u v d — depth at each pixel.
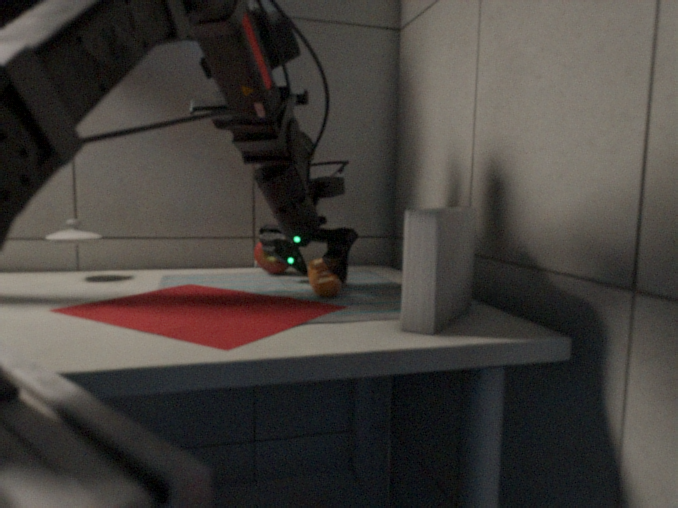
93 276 0.841
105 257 0.907
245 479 1.024
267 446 1.028
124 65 0.343
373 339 0.503
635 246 0.474
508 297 0.670
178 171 0.924
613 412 0.503
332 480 0.800
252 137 0.639
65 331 0.512
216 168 0.941
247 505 0.732
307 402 1.040
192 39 0.671
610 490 0.507
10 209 0.246
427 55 0.890
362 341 0.496
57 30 0.293
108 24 0.326
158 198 0.920
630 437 0.483
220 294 0.701
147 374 0.416
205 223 0.947
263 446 1.026
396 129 1.024
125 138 0.894
